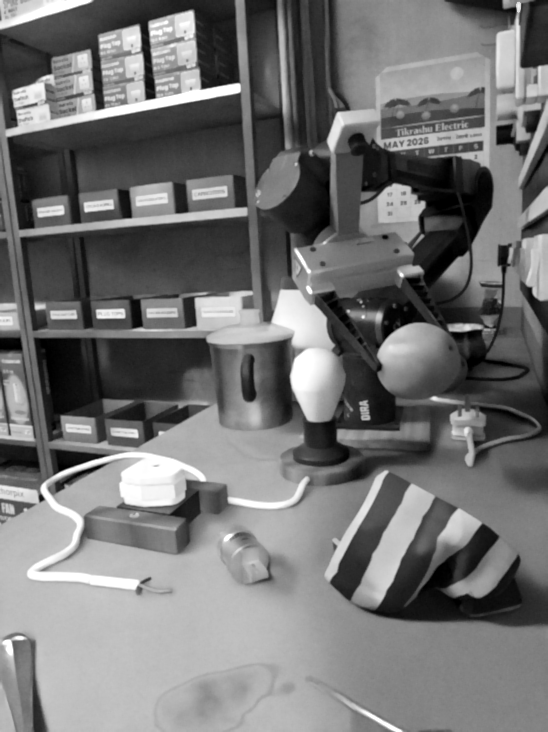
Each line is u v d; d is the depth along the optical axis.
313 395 0.531
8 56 1.783
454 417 0.632
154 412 1.946
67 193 1.931
